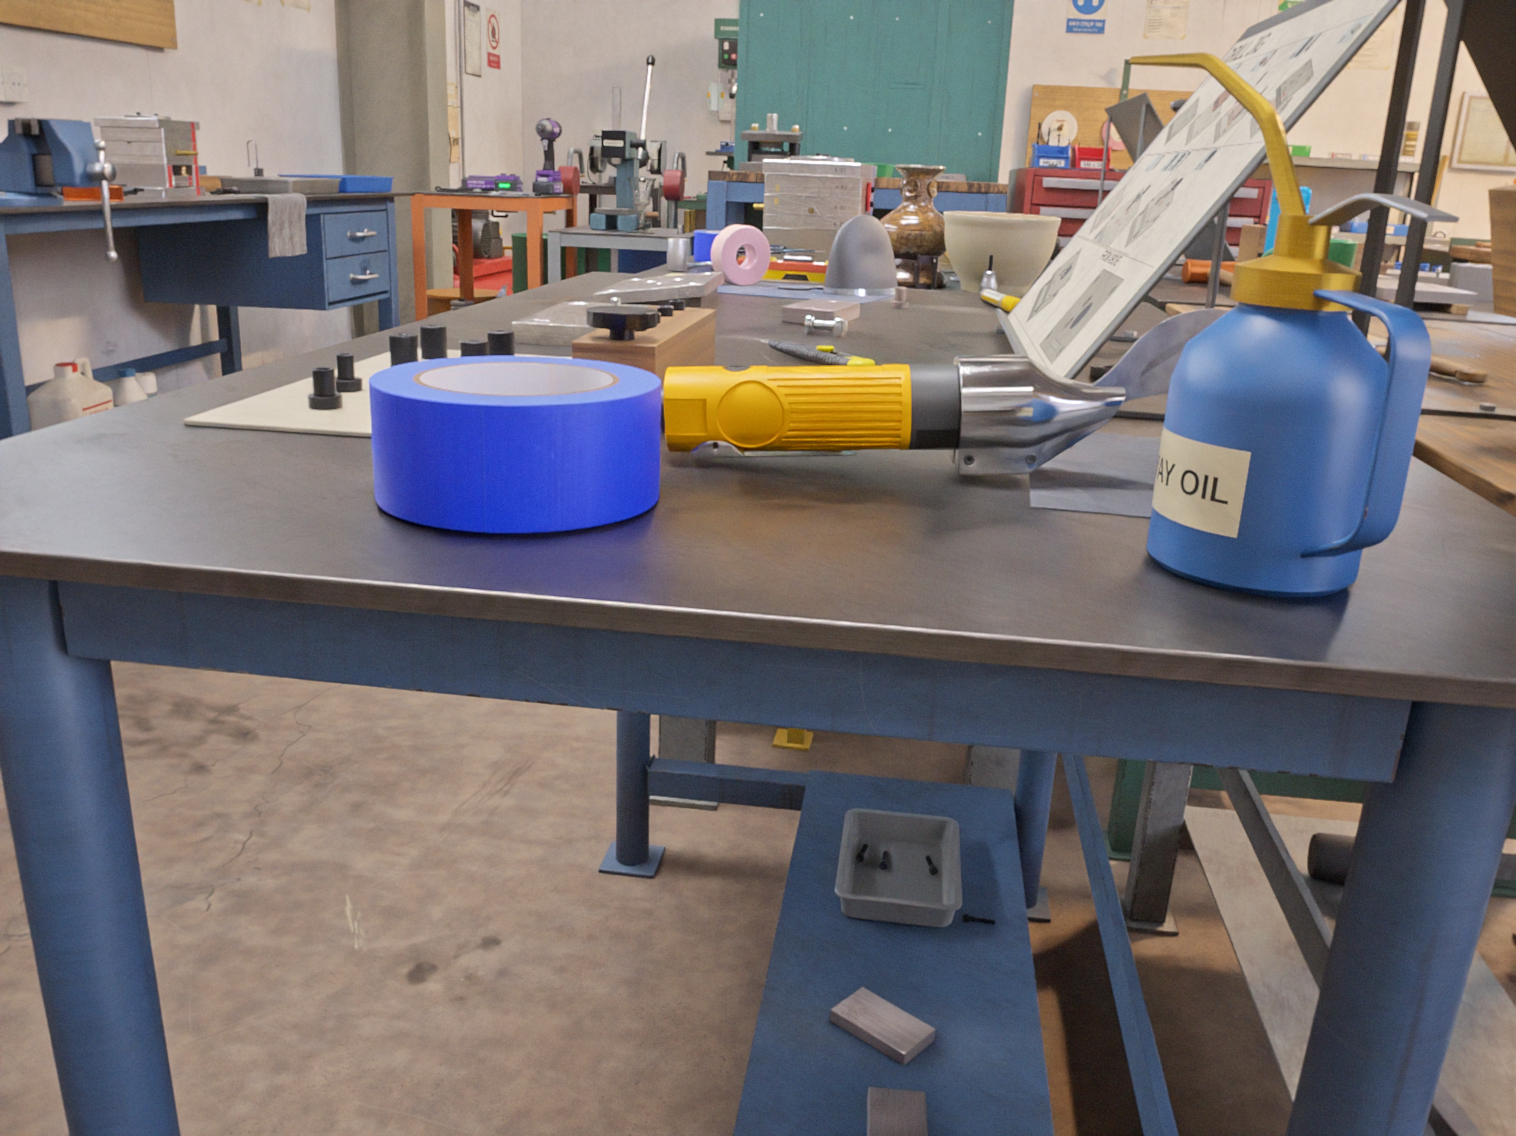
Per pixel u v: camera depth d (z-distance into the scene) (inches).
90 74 126.26
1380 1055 17.49
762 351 36.58
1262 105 16.86
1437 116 29.27
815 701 17.07
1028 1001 47.99
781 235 73.98
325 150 178.06
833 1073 43.68
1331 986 18.09
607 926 62.39
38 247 121.07
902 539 18.26
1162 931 63.56
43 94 119.68
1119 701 16.47
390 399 17.51
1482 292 70.01
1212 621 15.36
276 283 130.67
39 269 121.50
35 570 16.09
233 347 151.44
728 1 249.53
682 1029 55.10
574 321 36.63
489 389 20.45
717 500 19.96
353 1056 52.39
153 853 66.78
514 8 251.55
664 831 71.62
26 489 18.91
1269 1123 50.70
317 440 22.94
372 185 138.90
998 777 71.79
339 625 17.72
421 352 31.84
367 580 15.52
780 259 74.42
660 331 26.14
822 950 50.68
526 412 17.04
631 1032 54.76
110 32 126.35
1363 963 17.43
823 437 21.95
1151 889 63.55
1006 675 16.57
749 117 159.10
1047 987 59.04
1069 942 62.65
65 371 113.00
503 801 74.14
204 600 17.90
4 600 18.23
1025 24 243.38
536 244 149.09
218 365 155.27
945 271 80.21
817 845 58.64
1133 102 75.27
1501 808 16.20
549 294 49.85
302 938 60.19
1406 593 16.78
